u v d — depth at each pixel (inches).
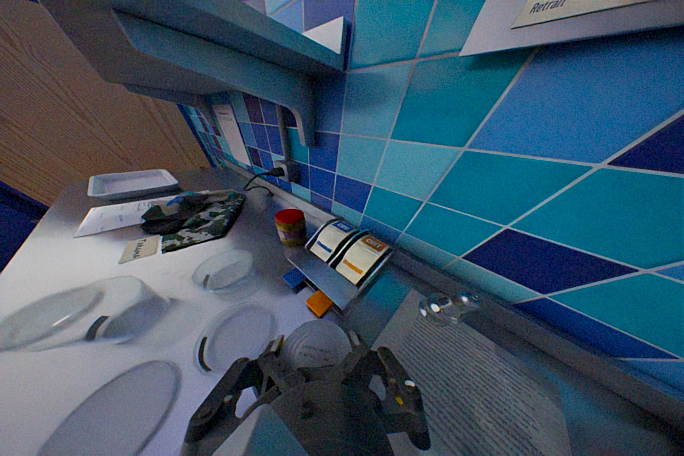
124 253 13.03
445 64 6.42
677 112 4.14
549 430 6.67
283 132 15.37
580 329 8.04
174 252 13.57
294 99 10.47
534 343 9.33
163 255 13.20
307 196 20.19
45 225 15.28
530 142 6.00
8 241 32.80
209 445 2.96
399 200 11.26
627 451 6.36
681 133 4.23
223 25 5.46
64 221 16.00
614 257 6.09
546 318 8.84
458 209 8.95
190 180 28.29
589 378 8.28
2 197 29.92
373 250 9.98
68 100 29.06
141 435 5.85
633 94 4.38
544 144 5.81
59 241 13.67
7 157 28.35
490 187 7.49
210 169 34.84
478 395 7.41
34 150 29.66
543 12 4.17
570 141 5.42
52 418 6.03
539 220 6.96
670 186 4.69
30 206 33.23
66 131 30.70
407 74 7.37
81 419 6.05
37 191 32.40
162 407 6.44
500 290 9.76
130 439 5.77
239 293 10.85
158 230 15.45
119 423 6.04
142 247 13.74
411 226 11.75
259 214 20.00
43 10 23.79
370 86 8.68
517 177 6.72
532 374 8.23
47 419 6.00
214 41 6.71
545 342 8.87
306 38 6.97
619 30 3.73
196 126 40.68
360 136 10.69
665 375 6.85
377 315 10.27
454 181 8.36
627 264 5.97
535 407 7.21
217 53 7.04
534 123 5.72
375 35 7.41
